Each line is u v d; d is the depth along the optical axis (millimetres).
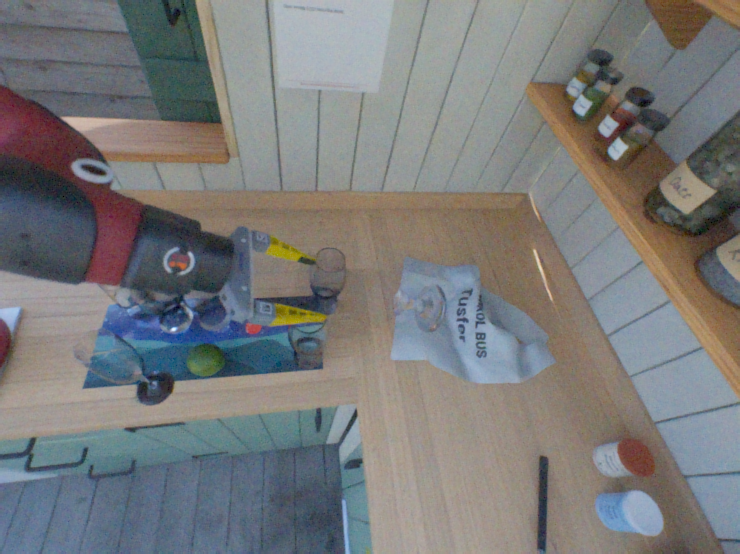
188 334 755
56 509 1239
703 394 630
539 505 642
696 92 632
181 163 843
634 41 733
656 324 710
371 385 745
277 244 457
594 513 663
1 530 1190
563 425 750
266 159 864
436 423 718
